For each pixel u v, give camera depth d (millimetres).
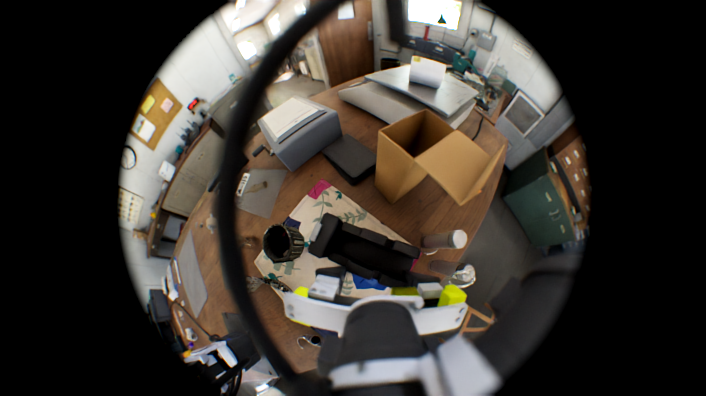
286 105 285
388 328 51
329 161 272
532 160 625
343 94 313
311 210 241
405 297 80
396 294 86
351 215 232
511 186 903
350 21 713
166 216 583
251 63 2605
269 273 208
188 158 620
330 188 253
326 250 160
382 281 141
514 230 901
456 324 69
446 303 79
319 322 81
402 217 223
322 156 283
